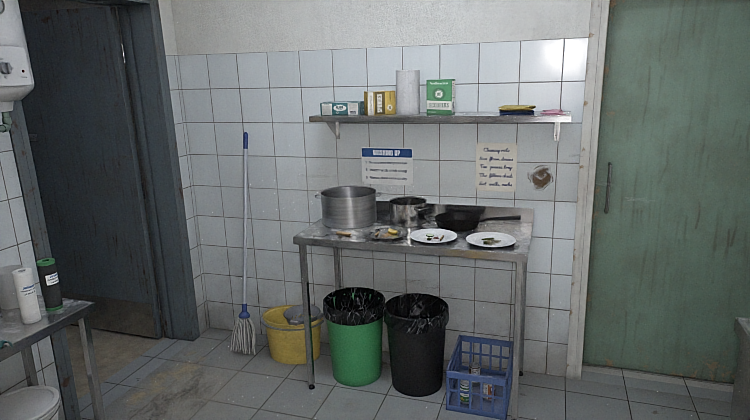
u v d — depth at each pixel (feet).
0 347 6.231
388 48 9.594
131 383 10.362
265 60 10.386
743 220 9.047
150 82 10.540
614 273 9.889
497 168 9.508
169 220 11.230
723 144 8.865
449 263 10.237
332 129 10.032
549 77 8.893
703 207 9.179
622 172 9.428
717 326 9.577
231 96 10.807
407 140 9.899
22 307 6.868
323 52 9.986
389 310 9.918
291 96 10.402
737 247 9.173
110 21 10.298
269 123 10.692
